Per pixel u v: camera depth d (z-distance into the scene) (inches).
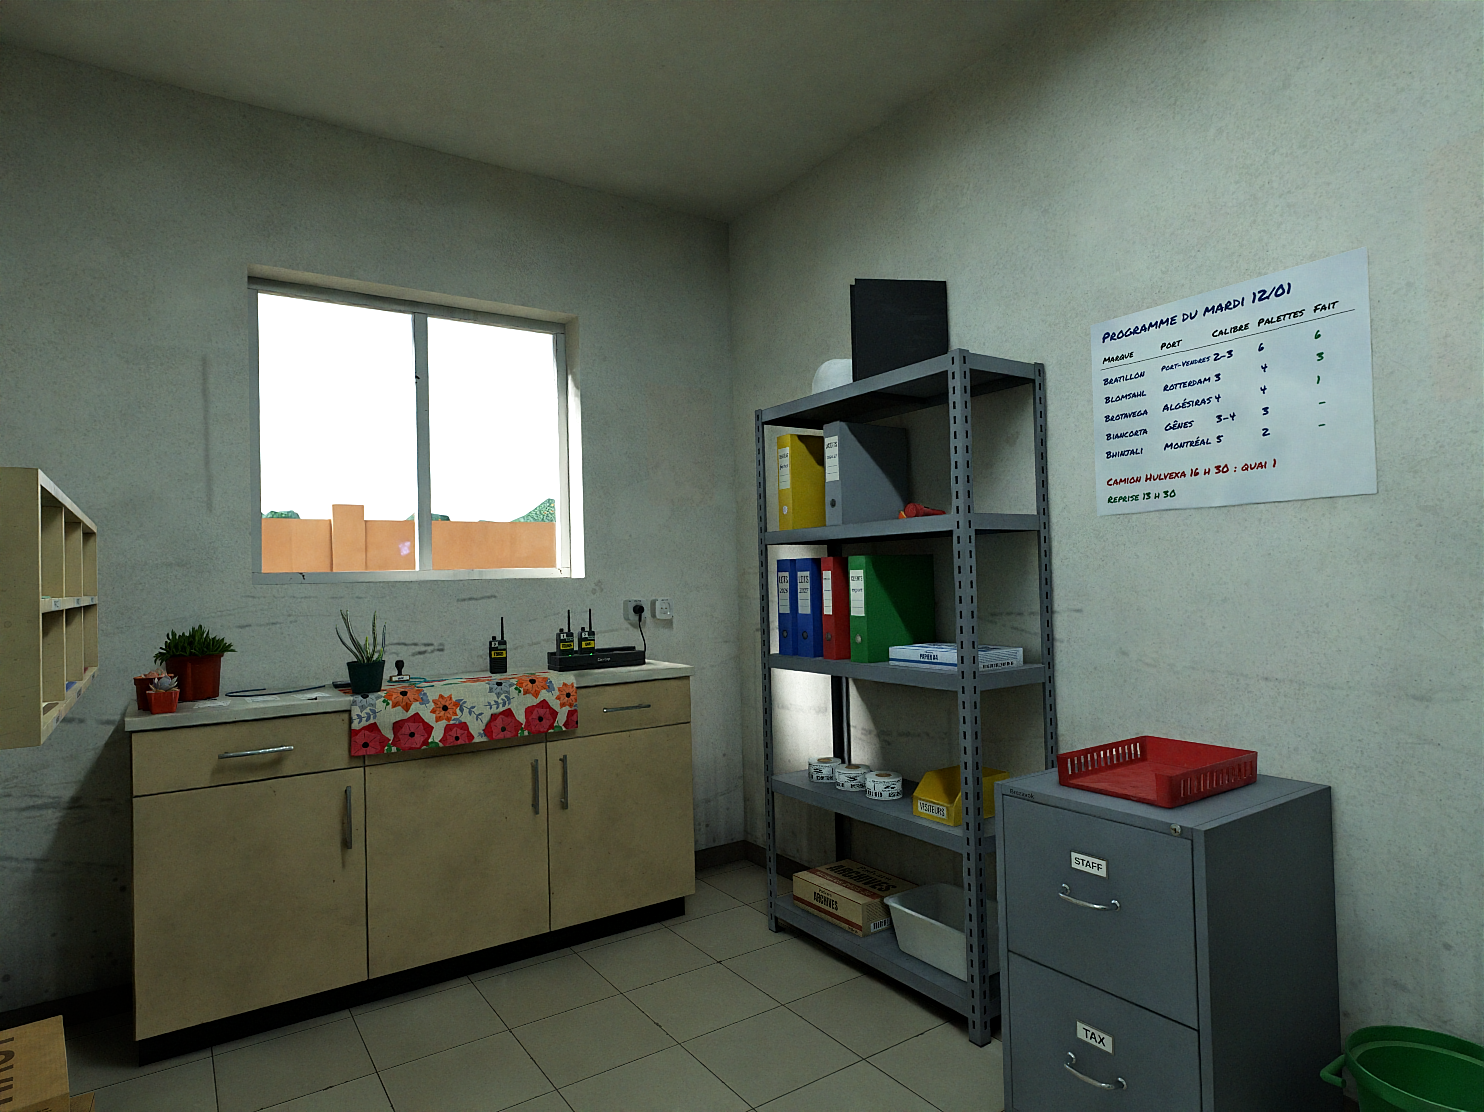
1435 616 64.64
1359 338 68.44
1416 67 65.26
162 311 99.60
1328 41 70.14
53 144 94.50
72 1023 92.75
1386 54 66.84
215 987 85.81
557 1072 81.54
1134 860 63.57
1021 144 95.19
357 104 105.91
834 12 90.92
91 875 94.34
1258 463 74.84
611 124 112.10
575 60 98.12
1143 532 83.82
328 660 108.19
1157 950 62.17
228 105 103.98
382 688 100.74
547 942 107.85
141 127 99.03
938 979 89.91
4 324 91.70
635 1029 88.96
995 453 98.61
